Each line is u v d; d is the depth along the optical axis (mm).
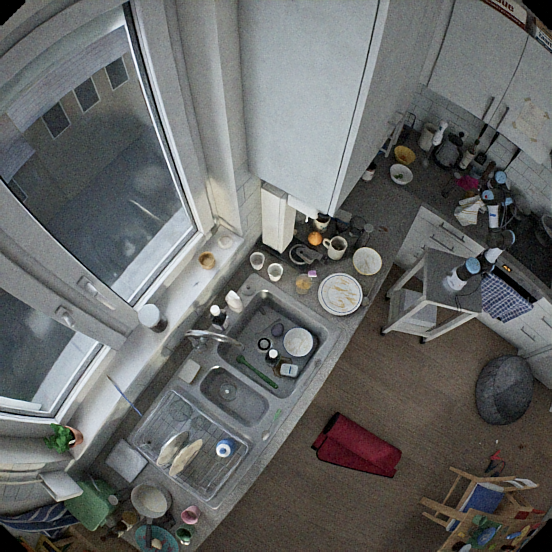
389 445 1820
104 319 961
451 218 1645
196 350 1324
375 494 1795
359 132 669
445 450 1904
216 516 1033
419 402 2073
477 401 2011
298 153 827
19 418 693
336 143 716
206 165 1021
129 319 1071
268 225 1342
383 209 1650
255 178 1124
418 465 1871
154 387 1258
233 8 502
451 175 1789
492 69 986
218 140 868
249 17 521
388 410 2057
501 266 1666
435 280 1593
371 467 1882
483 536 967
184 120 766
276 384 1439
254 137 876
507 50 821
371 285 1468
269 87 681
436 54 1156
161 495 1054
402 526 1657
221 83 660
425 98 1690
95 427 998
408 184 1733
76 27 325
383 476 1847
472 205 1525
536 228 1614
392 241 1569
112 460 1093
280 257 1492
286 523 1714
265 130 824
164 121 727
